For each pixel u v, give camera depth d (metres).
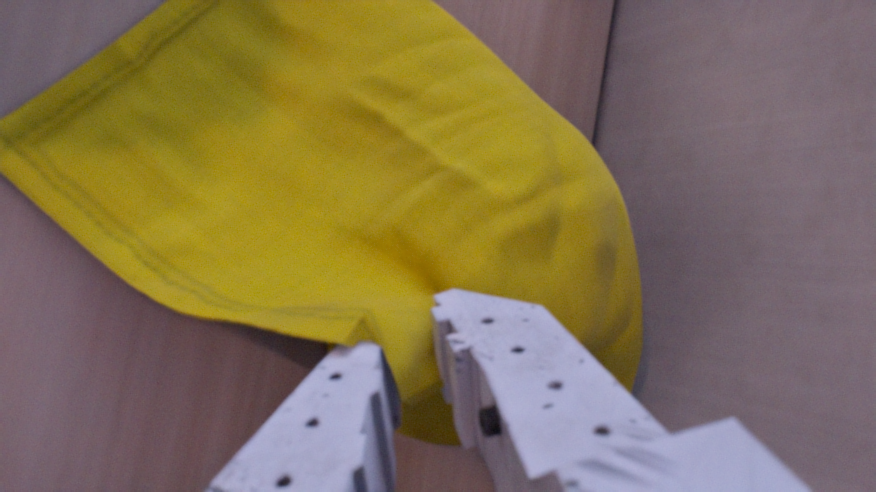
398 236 0.119
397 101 0.130
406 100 0.129
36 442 0.123
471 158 0.118
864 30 0.152
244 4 0.140
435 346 0.104
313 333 0.092
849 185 0.147
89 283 0.128
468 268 0.111
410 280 0.118
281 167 0.134
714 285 0.169
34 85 0.123
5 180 0.120
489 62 0.138
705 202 0.177
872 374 0.135
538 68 0.198
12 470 0.121
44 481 0.124
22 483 0.122
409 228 0.117
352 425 0.076
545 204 0.116
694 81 0.189
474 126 0.122
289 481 0.069
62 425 0.126
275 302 0.110
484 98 0.127
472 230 0.112
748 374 0.157
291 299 0.111
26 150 0.121
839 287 0.144
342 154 0.130
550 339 0.088
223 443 0.144
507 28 0.191
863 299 0.139
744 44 0.178
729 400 0.159
